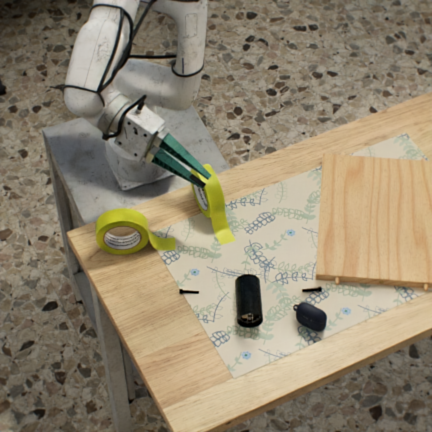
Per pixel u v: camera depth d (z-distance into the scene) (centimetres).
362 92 336.6
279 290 197.9
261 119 329.8
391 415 264.7
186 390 185.1
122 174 229.8
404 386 269.9
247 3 364.7
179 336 192.1
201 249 204.2
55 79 342.7
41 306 287.2
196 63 206.2
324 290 197.8
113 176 231.9
